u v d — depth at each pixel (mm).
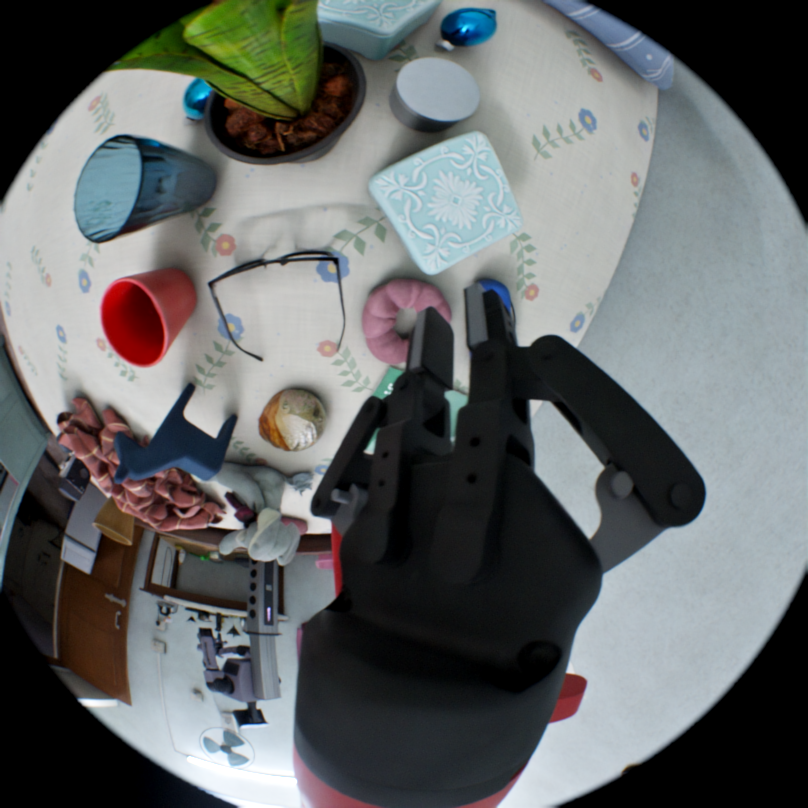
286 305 292
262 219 216
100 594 747
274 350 328
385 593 59
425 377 98
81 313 189
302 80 53
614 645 240
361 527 67
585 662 277
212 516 504
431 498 66
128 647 611
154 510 406
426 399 97
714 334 194
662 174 188
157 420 360
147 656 671
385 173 164
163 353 197
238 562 1574
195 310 261
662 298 287
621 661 199
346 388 397
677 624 140
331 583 1922
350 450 101
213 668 594
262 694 594
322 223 235
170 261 210
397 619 52
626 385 382
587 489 451
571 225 265
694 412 239
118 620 701
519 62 96
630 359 372
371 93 138
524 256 295
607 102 109
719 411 191
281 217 220
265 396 377
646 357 336
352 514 93
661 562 237
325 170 195
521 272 311
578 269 314
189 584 1449
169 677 632
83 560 740
